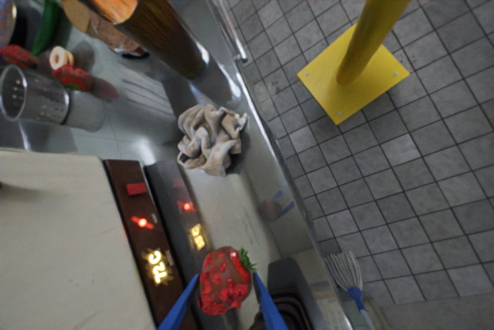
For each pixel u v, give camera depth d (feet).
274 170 0.697
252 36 3.562
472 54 2.517
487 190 2.518
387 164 2.886
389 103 2.850
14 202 0.441
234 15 3.681
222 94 0.761
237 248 0.764
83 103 1.070
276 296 0.649
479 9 2.478
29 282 0.413
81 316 0.465
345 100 3.010
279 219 0.697
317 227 3.278
